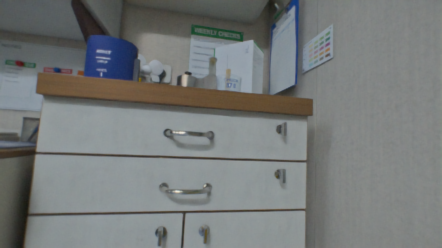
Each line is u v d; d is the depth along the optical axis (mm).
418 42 368
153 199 447
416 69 368
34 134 731
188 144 470
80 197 420
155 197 448
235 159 501
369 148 450
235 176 486
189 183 464
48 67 851
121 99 428
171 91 449
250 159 517
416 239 351
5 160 367
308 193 651
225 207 476
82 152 426
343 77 539
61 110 424
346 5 545
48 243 403
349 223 489
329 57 591
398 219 381
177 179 460
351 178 492
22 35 847
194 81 850
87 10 660
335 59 572
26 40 848
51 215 408
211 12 971
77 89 413
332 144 562
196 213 463
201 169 472
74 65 871
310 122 666
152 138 456
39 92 399
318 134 623
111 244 425
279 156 512
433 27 347
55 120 421
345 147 516
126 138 445
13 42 833
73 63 871
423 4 364
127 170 441
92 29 702
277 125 516
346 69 530
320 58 631
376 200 426
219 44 1007
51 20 736
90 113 434
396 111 398
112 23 827
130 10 939
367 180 450
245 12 958
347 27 537
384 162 415
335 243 527
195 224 460
